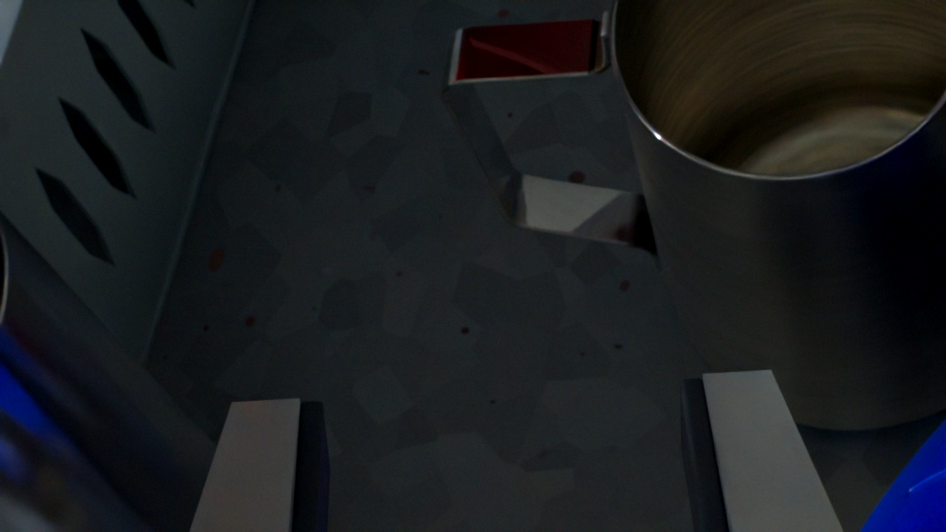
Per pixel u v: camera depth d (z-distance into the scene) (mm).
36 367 404
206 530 190
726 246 488
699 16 533
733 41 551
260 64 649
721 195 471
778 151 589
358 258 611
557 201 558
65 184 568
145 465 444
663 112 543
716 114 571
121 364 442
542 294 592
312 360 600
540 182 559
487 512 568
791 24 554
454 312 596
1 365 394
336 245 615
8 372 397
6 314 395
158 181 614
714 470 195
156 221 615
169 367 611
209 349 610
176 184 624
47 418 410
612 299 586
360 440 586
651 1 510
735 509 188
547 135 613
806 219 470
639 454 564
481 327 592
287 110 639
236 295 616
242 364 605
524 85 622
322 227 618
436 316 597
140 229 607
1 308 394
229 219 627
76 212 617
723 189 469
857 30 558
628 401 572
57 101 562
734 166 587
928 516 410
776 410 200
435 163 618
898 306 498
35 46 551
